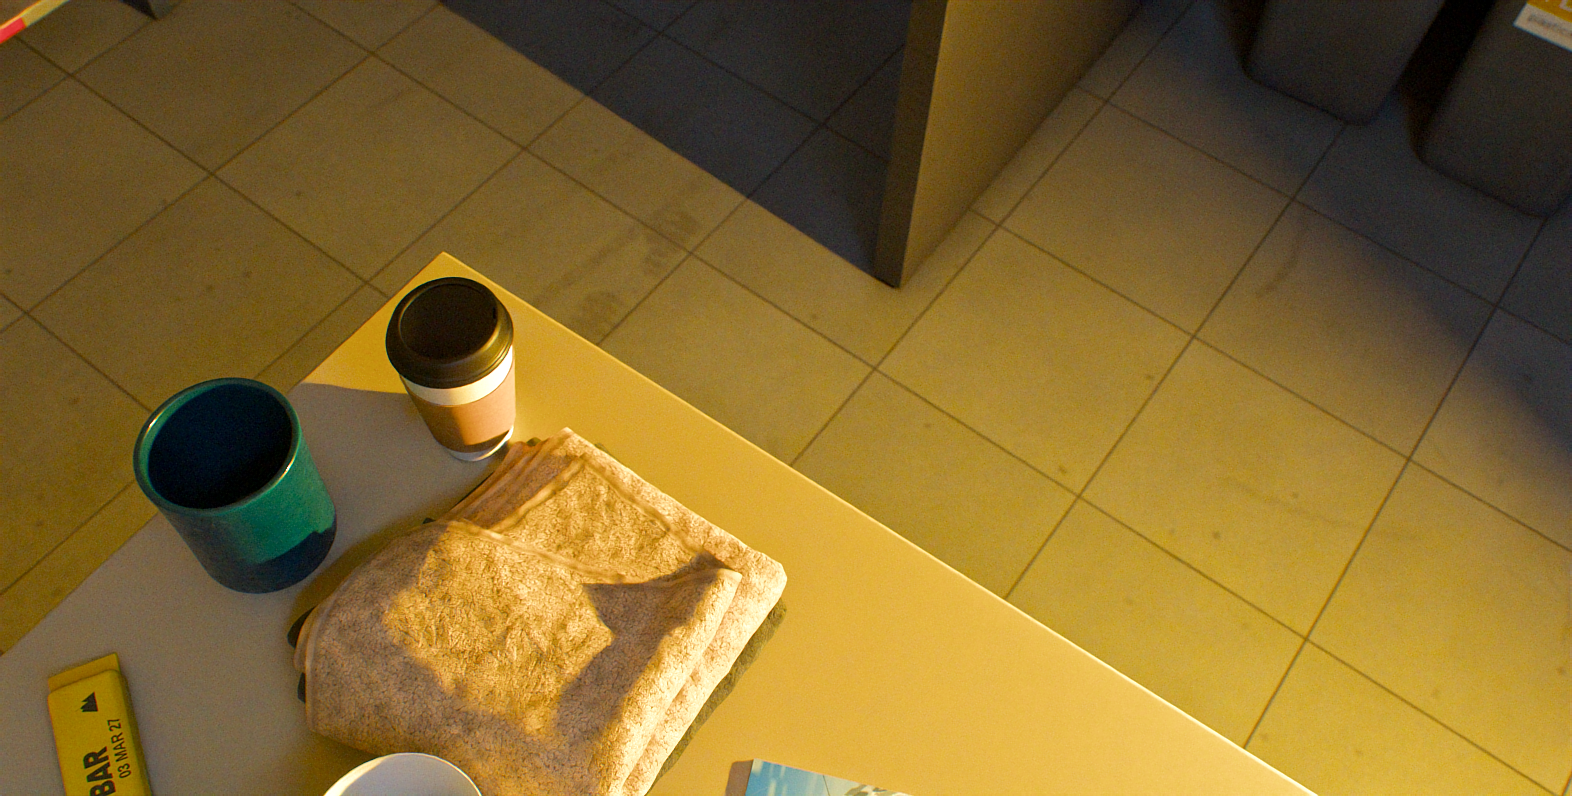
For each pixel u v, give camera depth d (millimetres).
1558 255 1886
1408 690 1534
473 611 674
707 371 1731
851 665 733
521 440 801
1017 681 732
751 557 726
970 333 1778
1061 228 1880
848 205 1888
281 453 739
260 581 716
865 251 1846
